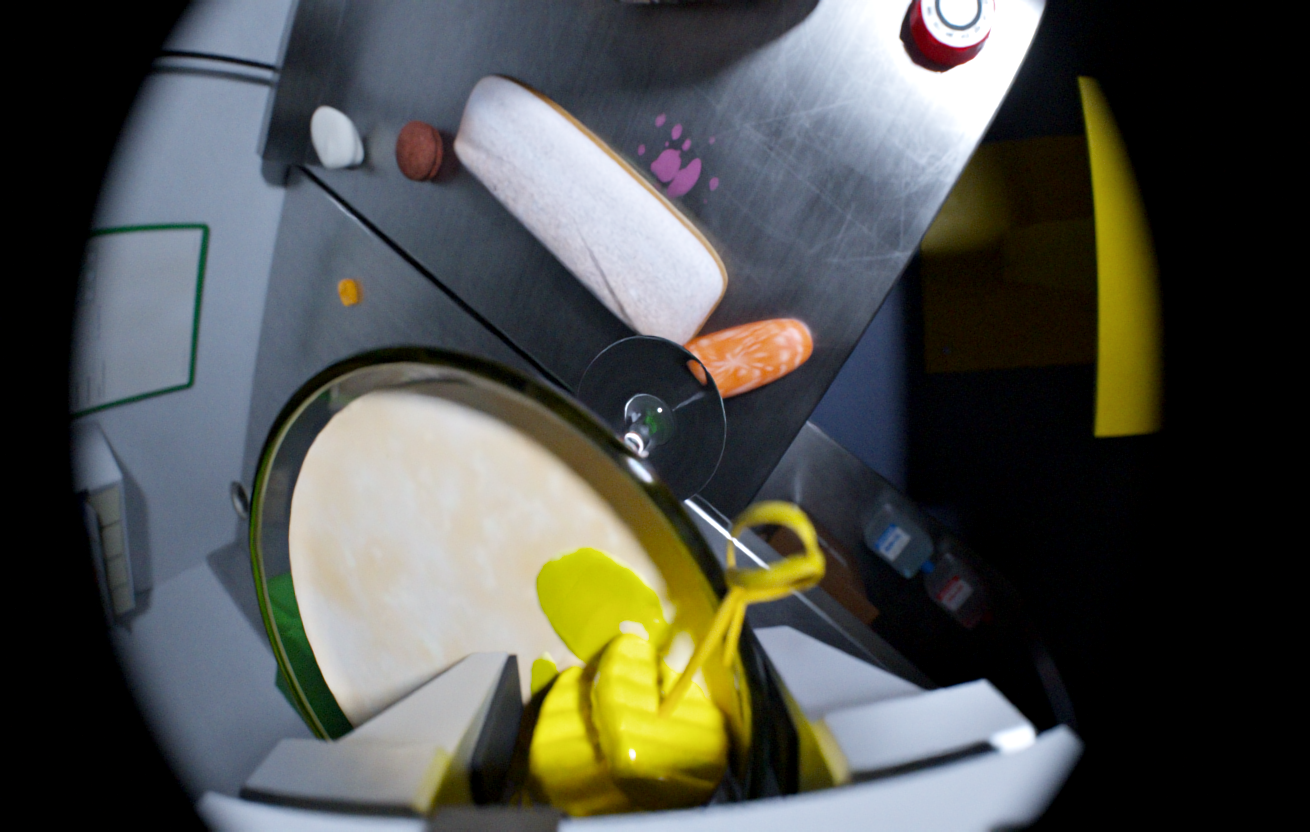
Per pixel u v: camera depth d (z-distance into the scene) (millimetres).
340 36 532
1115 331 435
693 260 379
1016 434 1090
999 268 1034
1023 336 1038
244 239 622
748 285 410
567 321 484
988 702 54
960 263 1066
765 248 399
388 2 496
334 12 515
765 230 396
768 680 78
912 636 1087
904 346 1160
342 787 51
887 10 329
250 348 720
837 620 453
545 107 406
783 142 378
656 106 410
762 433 429
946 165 335
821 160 369
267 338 708
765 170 387
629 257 393
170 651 691
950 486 1174
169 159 480
